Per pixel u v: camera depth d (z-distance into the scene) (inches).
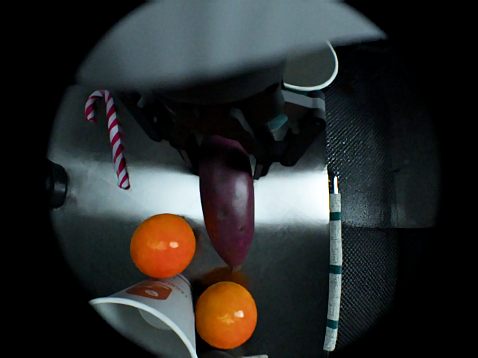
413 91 44.16
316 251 8.56
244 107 3.95
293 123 4.34
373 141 55.42
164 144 8.63
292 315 7.72
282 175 9.17
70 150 7.82
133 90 4.21
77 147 7.92
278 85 3.38
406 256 45.45
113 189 7.80
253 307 5.99
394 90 51.93
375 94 60.76
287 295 7.91
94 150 8.03
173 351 5.07
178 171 8.44
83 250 6.98
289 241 8.48
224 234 6.31
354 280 44.44
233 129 4.21
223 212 6.28
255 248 8.19
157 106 5.33
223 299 5.73
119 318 5.12
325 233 8.83
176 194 8.20
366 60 64.78
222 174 6.40
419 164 43.11
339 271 9.59
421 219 40.80
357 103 58.01
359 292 43.87
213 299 5.78
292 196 9.00
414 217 43.22
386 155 55.10
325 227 8.90
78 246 6.98
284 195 8.95
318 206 9.09
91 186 7.66
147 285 4.90
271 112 3.93
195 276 7.54
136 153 8.33
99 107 8.53
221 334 5.08
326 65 6.30
